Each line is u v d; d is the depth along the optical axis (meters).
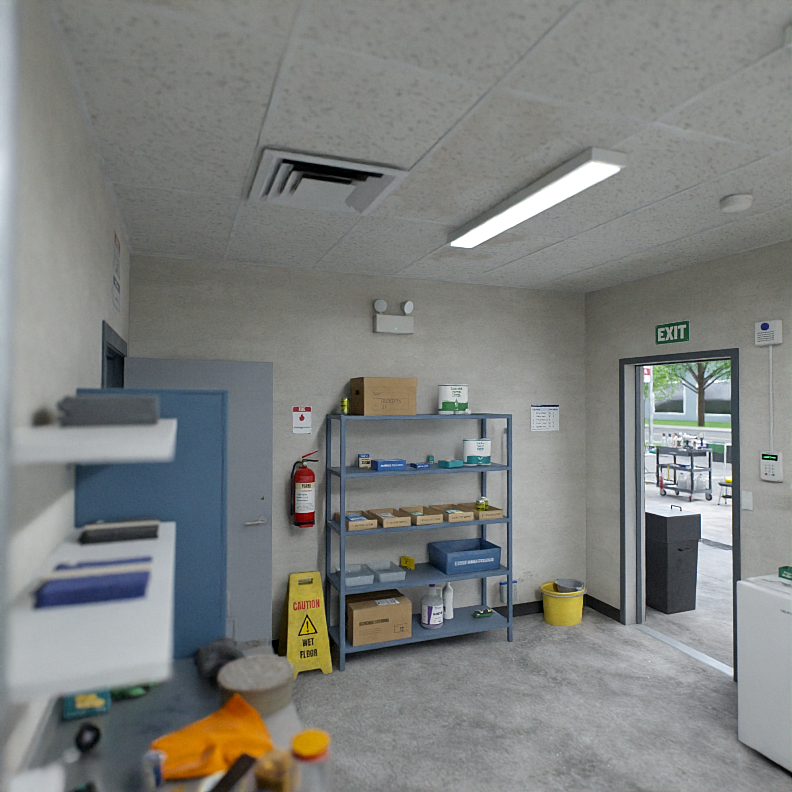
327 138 2.010
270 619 3.554
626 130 1.943
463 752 2.801
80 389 1.797
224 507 1.949
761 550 3.374
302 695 3.338
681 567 4.653
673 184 2.426
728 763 2.722
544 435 4.698
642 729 3.002
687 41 1.461
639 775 2.633
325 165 2.228
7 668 0.626
